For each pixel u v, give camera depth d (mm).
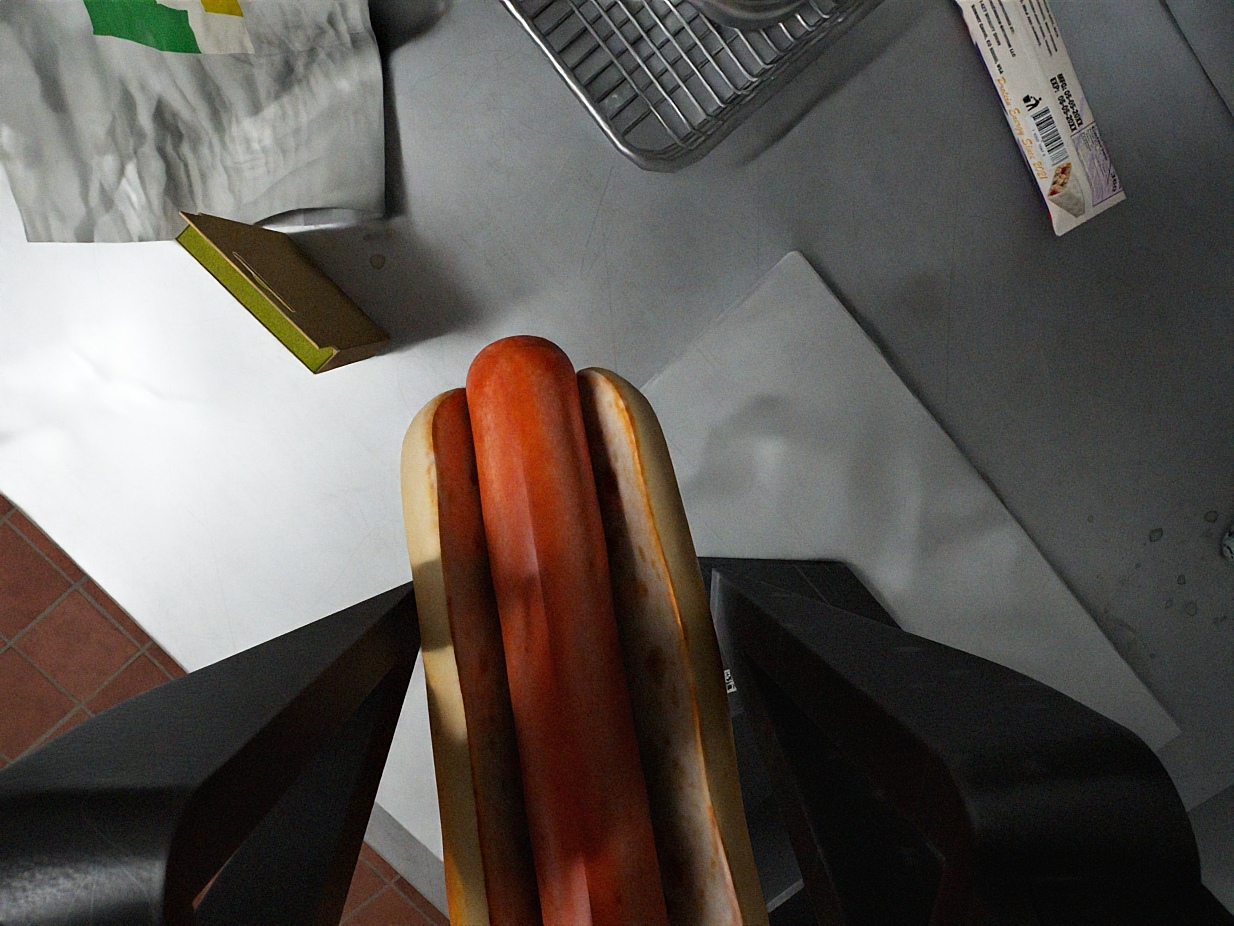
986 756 71
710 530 445
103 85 377
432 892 493
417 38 403
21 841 65
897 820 106
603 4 405
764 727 121
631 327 436
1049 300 449
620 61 411
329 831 104
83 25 371
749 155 424
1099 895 67
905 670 91
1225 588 490
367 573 453
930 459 446
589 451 132
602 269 430
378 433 438
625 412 127
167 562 444
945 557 457
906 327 446
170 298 418
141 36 367
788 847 350
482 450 125
